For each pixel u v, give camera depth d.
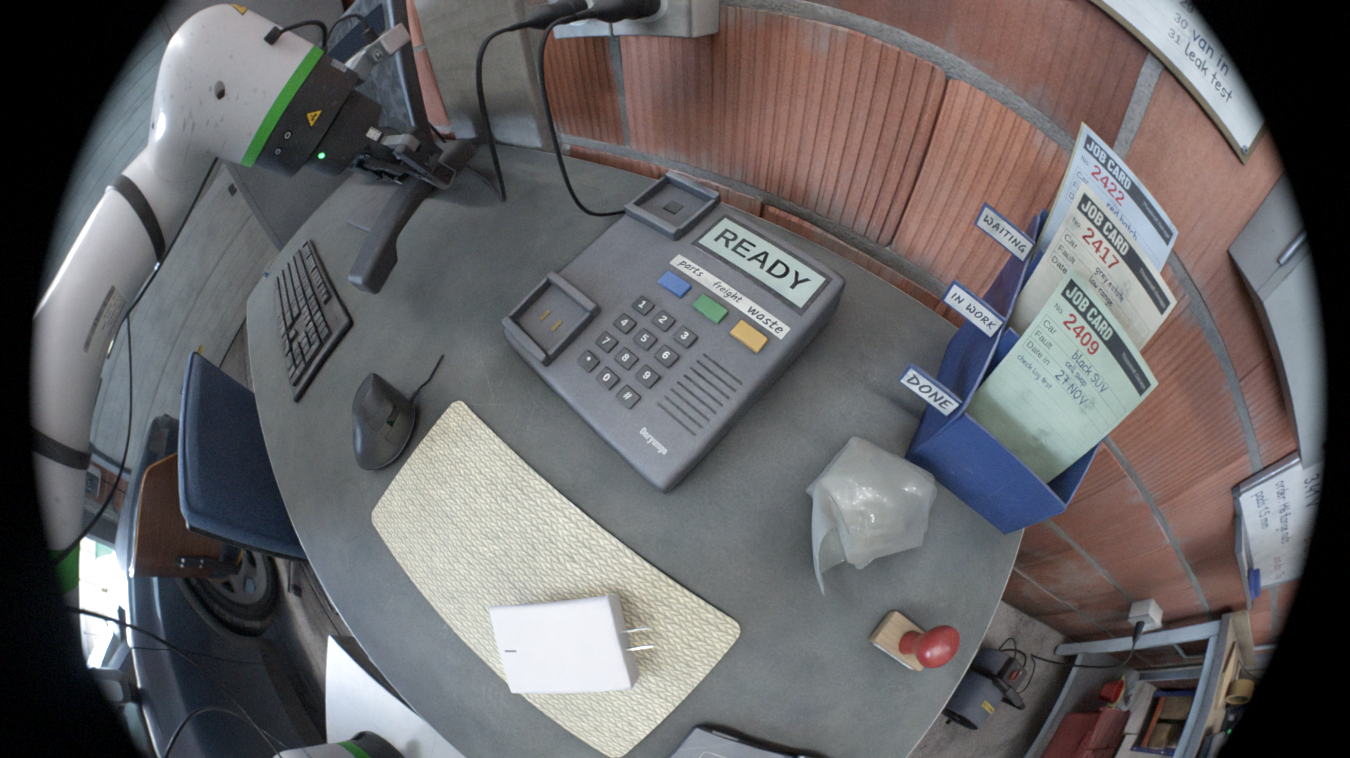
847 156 0.309
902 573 0.249
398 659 0.217
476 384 0.329
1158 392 0.156
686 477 0.291
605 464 0.296
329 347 0.351
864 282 0.366
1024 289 0.183
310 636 0.745
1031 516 0.208
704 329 0.293
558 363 0.303
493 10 0.270
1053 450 0.194
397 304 0.380
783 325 0.285
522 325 0.320
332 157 0.162
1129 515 0.261
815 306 0.286
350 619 0.226
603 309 0.312
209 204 0.694
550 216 0.421
